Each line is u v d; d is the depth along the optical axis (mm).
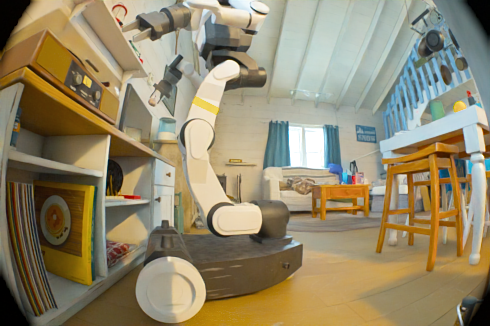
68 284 409
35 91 262
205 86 814
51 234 463
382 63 3883
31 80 232
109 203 627
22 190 256
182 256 554
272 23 3460
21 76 202
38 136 538
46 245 448
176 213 1549
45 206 483
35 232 275
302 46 3872
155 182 1072
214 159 4642
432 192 718
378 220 2270
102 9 679
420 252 893
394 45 3592
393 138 1179
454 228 1198
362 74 4371
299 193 3655
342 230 1857
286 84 4703
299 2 3078
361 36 3549
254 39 3748
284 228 890
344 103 5174
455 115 673
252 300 634
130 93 1010
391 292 557
